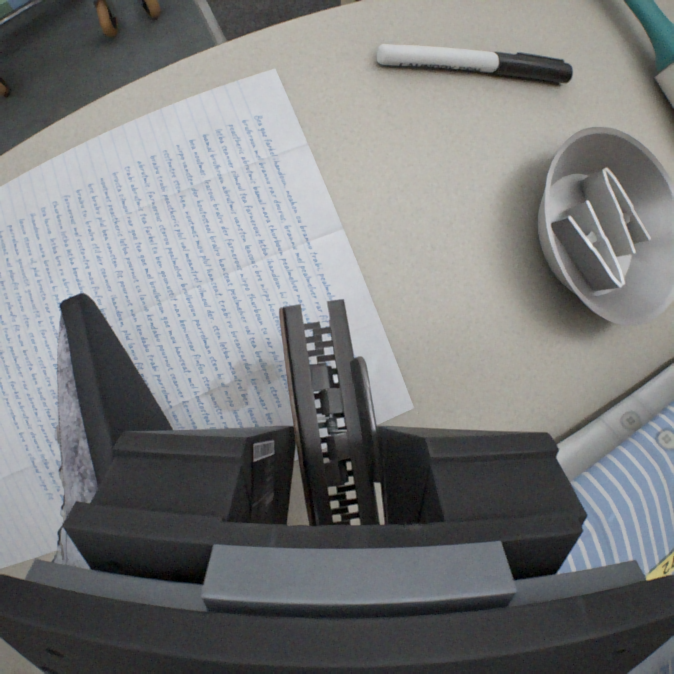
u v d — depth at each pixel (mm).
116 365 168
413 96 225
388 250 225
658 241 229
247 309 214
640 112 250
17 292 196
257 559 50
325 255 219
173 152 207
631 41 249
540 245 238
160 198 206
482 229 232
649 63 252
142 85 203
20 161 194
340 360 153
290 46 214
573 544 54
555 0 239
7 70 949
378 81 222
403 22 223
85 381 150
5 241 194
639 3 218
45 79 971
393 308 226
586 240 215
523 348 237
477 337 233
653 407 226
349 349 154
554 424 242
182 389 211
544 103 237
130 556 55
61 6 963
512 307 236
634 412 227
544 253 231
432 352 229
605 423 228
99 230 202
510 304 236
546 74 225
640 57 250
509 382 237
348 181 221
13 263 195
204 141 209
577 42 241
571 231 219
